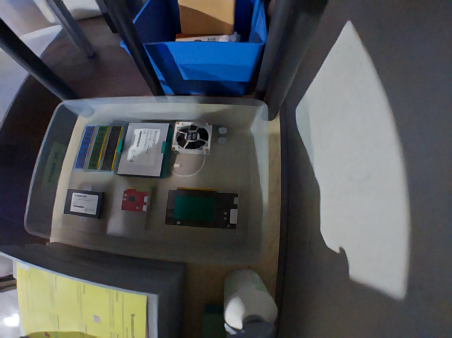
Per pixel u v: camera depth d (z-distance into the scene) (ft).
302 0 0.610
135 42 1.371
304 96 1.563
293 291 1.372
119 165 1.464
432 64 0.400
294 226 1.614
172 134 1.625
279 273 1.721
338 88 1.009
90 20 3.221
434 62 0.391
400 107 0.567
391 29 0.531
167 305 0.859
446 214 0.372
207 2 2.013
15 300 1.657
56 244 1.280
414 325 0.338
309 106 1.458
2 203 2.077
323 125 1.214
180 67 1.957
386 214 0.617
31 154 2.296
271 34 1.278
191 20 2.247
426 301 0.342
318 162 1.272
